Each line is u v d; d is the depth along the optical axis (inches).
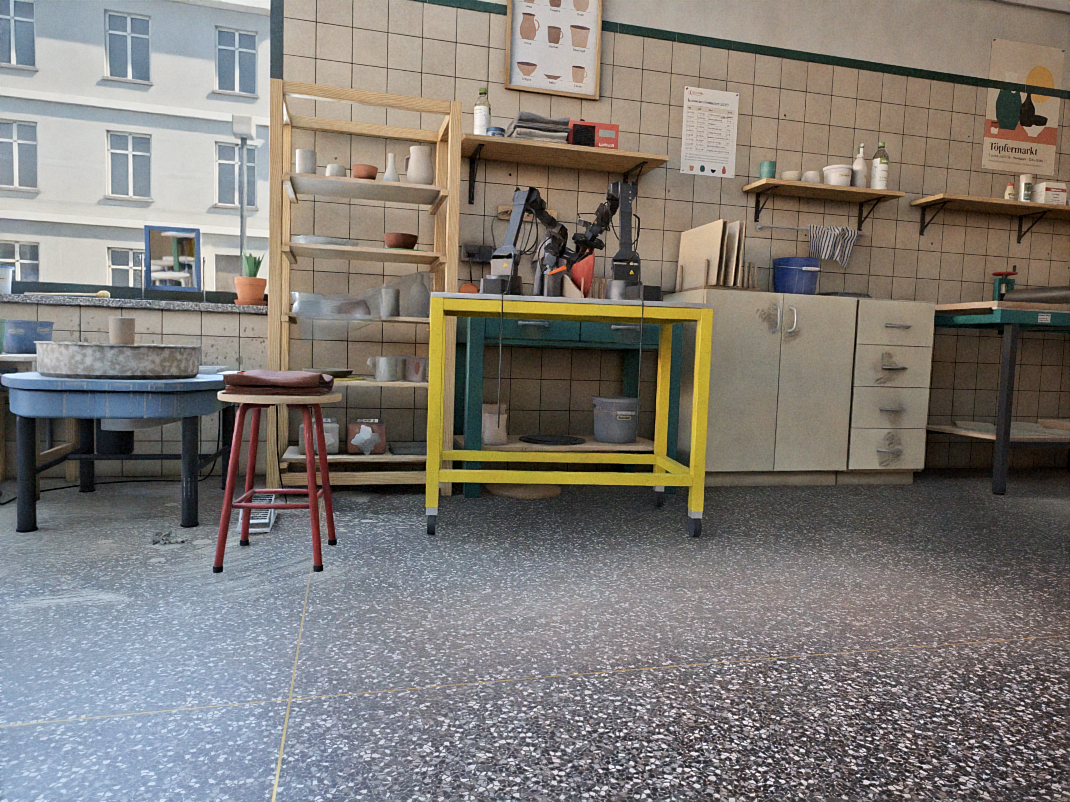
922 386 136.03
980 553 90.18
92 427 107.26
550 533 92.19
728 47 140.30
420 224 128.07
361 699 47.54
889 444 135.12
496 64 129.43
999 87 156.73
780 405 128.70
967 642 61.15
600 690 49.93
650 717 46.49
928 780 40.78
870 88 148.96
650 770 40.62
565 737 43.73
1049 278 164.04
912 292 155.18
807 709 48.36
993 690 52.35
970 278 158.67
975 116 155.91
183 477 88.82
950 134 154.72
